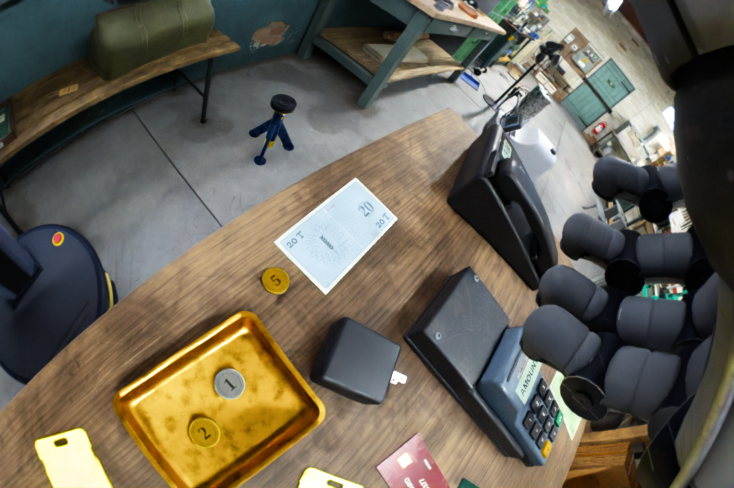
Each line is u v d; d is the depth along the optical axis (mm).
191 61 956
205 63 1423
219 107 1467
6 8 287
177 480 180
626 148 4366
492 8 1957
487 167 340
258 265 276
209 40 1023
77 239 769
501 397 266
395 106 2031
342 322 258
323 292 290
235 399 229
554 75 4886
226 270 264
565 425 362
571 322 53
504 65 4169
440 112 497
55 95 679
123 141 1199
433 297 337
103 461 168
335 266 302
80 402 178
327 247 306
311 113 1684
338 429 251
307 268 291
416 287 332
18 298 617
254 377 241
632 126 3779
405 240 349
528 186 340
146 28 717
